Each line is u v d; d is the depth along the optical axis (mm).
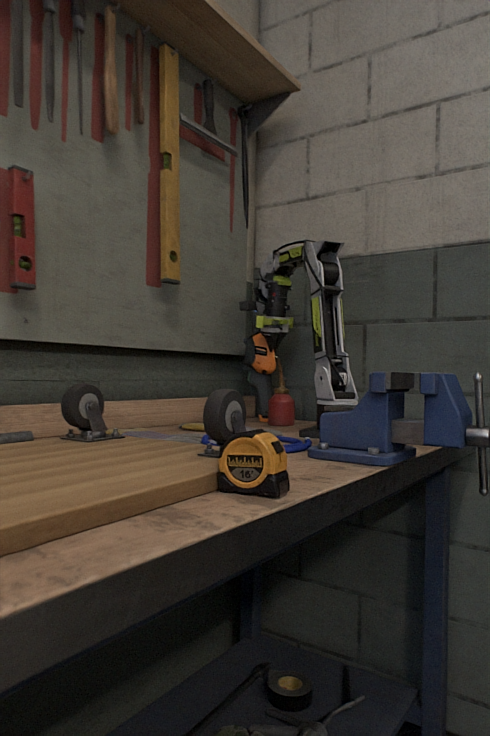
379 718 1297
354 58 1612
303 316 1696
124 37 1276
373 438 888
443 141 1459
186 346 1476
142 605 404
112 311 1256
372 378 873
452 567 1427
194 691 1391
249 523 522
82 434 914
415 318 1494
